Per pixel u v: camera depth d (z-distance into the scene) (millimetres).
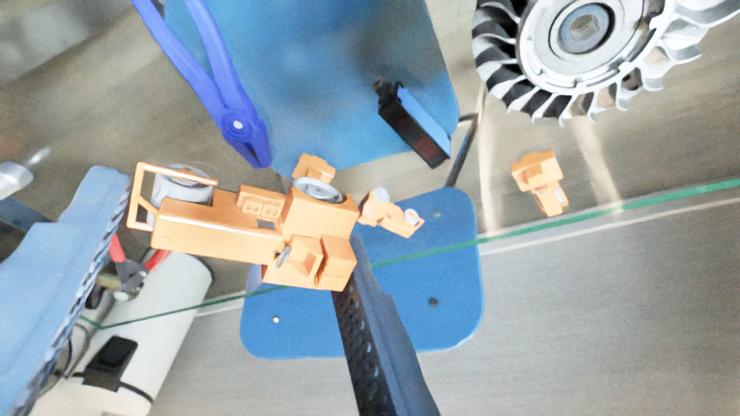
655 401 947
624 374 1011
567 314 1186
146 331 1677
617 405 977
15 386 68
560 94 319
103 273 653
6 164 504
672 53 276
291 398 1526
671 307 1054
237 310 2095
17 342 73
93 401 1593
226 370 1830
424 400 107
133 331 1652
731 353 947
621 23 264
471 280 534
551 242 1375
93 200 110
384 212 435
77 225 99
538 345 1172
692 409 914
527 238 1419
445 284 555
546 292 1266
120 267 625
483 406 1142
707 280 1056
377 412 108
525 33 270
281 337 646
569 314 1183
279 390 1584
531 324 1225
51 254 90
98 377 1457
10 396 67
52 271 86
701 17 261
